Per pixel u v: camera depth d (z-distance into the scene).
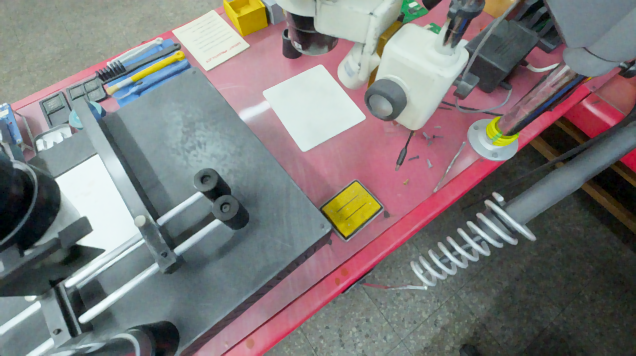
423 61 0.235
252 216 0.288
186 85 0.361
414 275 1.097
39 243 0.189
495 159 0.408
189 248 0.276
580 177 0.190
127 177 0.272
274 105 0.458
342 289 0.348
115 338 0.188
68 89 0.479
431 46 0.233
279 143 0.432
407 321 1.032
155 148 0.323
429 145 0.423
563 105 0.450
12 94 1.521
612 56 0.240
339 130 0.436
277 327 0.329
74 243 0.172
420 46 0.242
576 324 1.013
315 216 0.286
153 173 0.310
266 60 0.503
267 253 0.272
